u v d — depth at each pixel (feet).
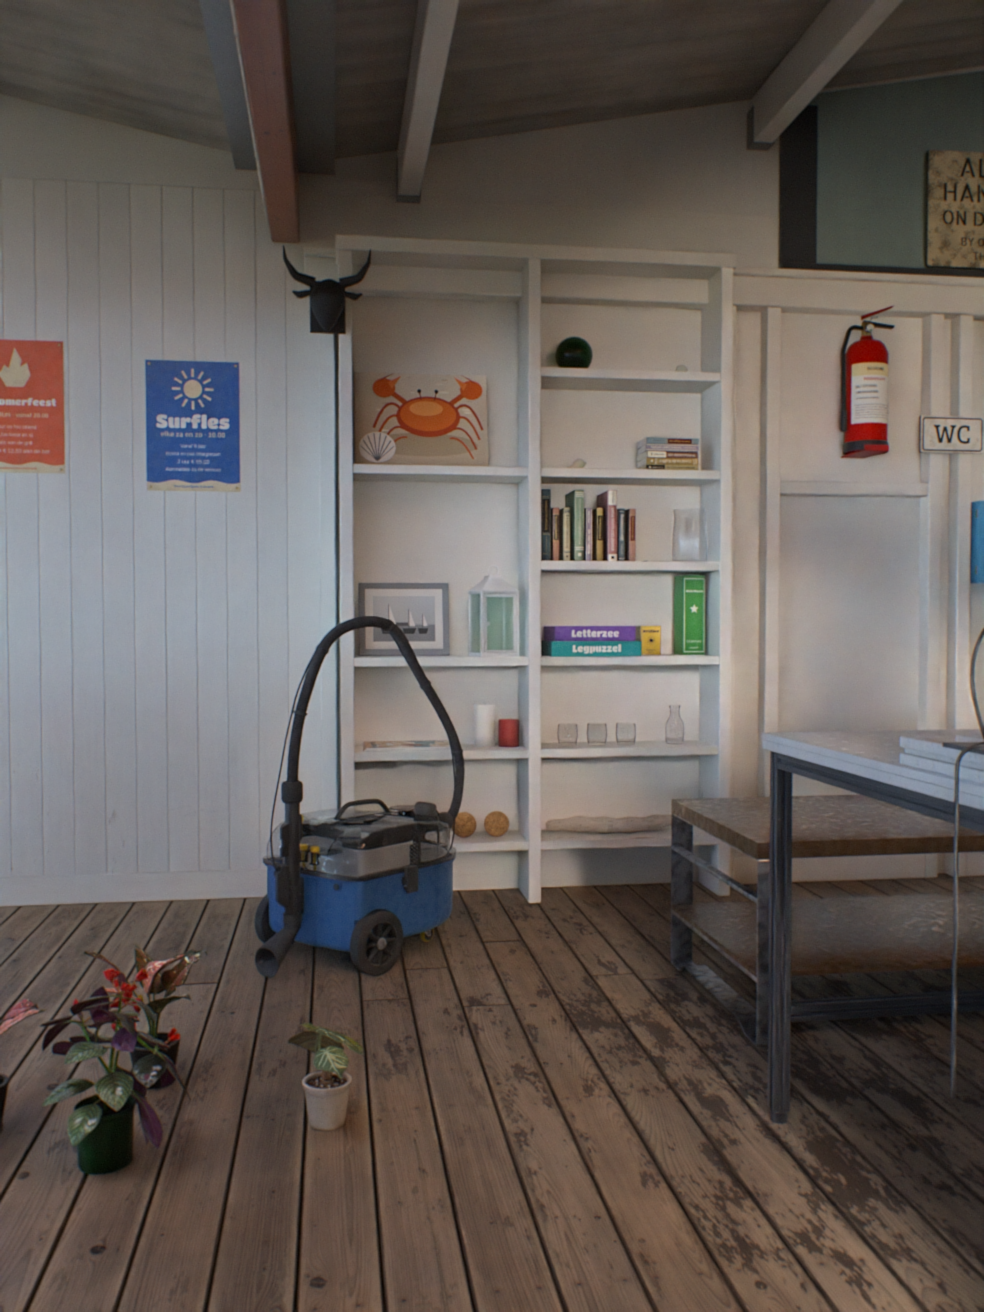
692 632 12.520
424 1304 4.953
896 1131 6.636
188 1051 7.889
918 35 12.093
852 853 7.986
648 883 12.936
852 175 12.960
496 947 10.406
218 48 9.498
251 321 12.103
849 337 13.068
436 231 12.353
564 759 12.746
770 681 12.841
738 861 12.869
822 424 13.055
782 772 6.688
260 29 7.758
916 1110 6.917
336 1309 4.922
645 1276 5.167
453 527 12.483
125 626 12.020
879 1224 5.605
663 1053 7.834
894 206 13.044
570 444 12.641
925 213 13.100
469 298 12.346
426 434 12.237
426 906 10.055
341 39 9.685
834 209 12.942
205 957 10.098
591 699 12.769
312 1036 6.928
